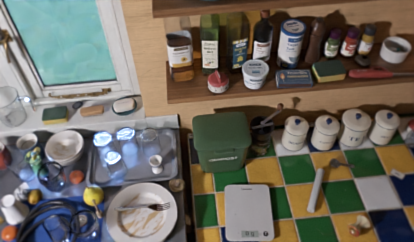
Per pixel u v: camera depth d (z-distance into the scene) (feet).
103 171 4.784
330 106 5.248
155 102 4.845
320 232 4.372
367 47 4.210
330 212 4.533
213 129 4.596
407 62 4.217
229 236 4.305
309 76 4.013
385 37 4.409
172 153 4.929
